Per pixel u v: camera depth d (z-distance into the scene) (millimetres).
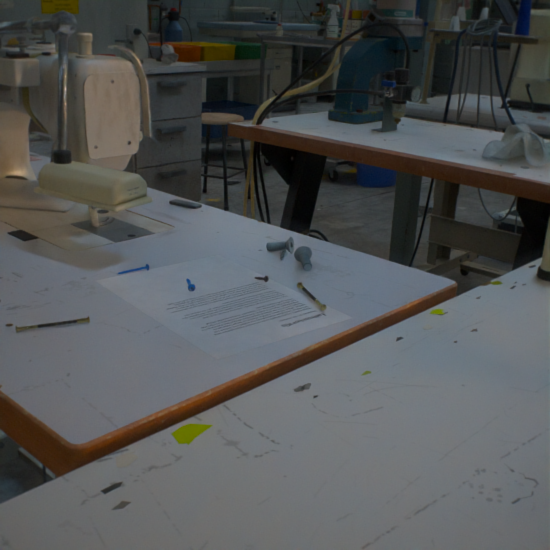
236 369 695
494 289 915
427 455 572
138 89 1045
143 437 611
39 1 3569
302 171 2307
